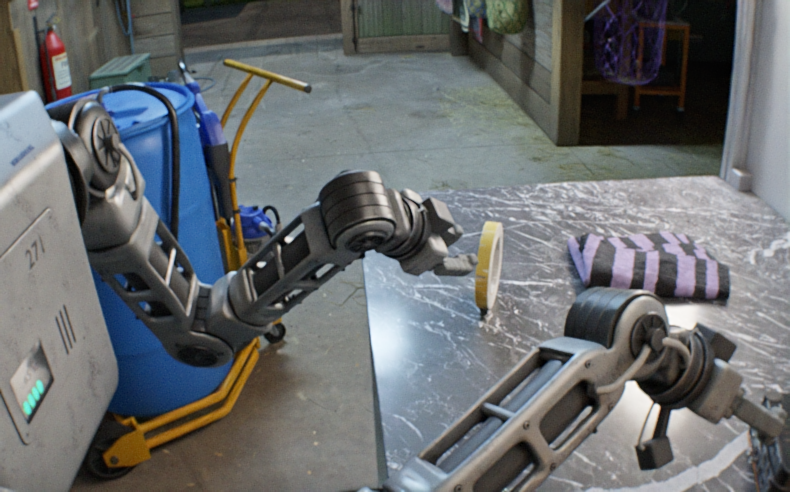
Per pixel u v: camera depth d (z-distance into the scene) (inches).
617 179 132.06
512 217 47.77
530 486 16.89
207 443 72.47
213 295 32.53
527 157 143.79
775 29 43.59
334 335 90.18
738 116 49.15
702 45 202.31
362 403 77.95
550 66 146.09
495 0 150.37
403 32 234.68
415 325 36.81
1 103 18.68
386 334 36.21
